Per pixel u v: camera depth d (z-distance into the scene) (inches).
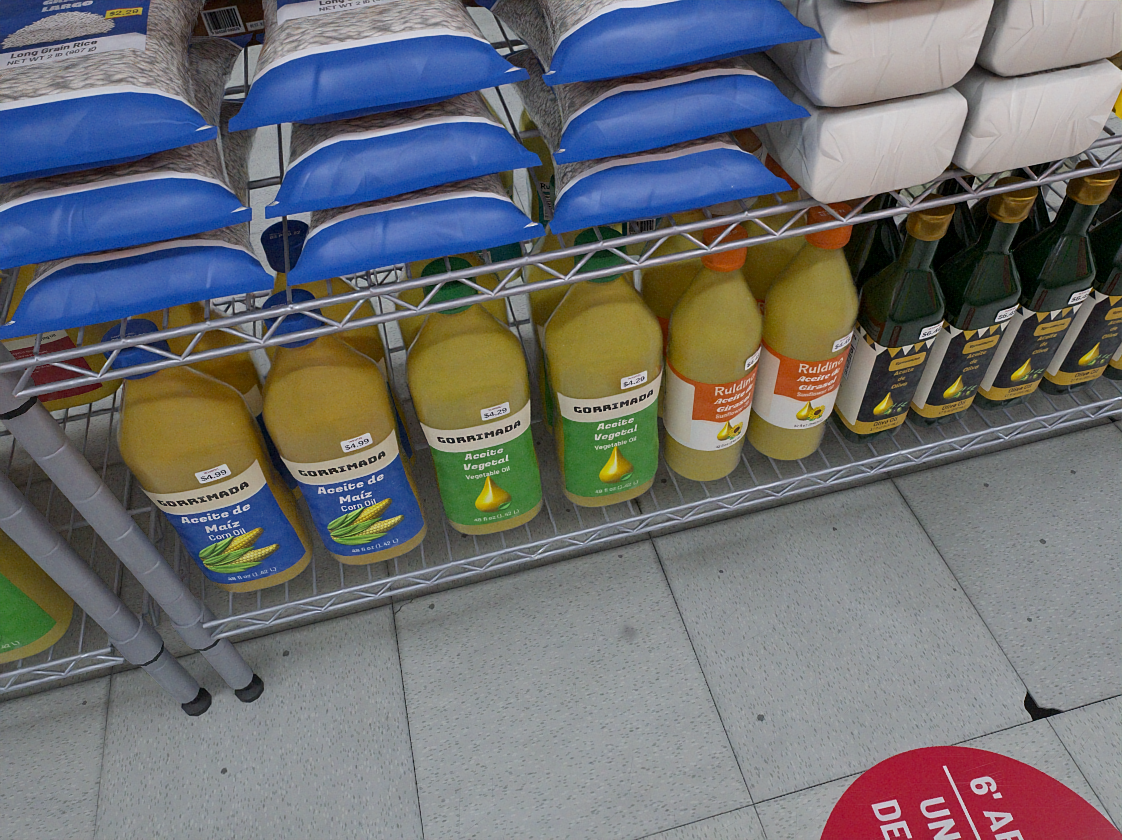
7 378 20.27
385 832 30.89
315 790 32.00
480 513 29.89
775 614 35.76
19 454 43.98
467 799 31.49
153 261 19.26
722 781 31.43
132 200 17.66
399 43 17.22
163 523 33.60
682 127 19.43
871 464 40.65
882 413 31.58
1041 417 33.64
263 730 33.63
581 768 32.01
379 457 26.57
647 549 38.19
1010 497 38.99
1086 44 20.32
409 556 38.62
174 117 16.51
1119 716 32.22
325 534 28.98
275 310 20.52
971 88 21.00
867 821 30.25
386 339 38.46
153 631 30.24
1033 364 31.81
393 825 31.03
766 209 22.13
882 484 39.85
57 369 34.78
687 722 32.95
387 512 28.57
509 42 28.93
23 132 16.11
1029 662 33.80
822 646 34.71
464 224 20.01
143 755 33.23
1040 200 30.10
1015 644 34.33
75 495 23.53
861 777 31.24
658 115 19.20
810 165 20.91
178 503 25.73
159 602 28.21
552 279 22.11
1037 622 34.90
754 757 31.94
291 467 26.20
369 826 31.05
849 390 31.68
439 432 26.50
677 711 33.25
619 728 32.93
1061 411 33.79
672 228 21.81
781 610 35.87
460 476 28.34
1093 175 26.59
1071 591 35.73
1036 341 30.76
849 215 23.04
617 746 32.48
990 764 31.30
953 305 29.02
